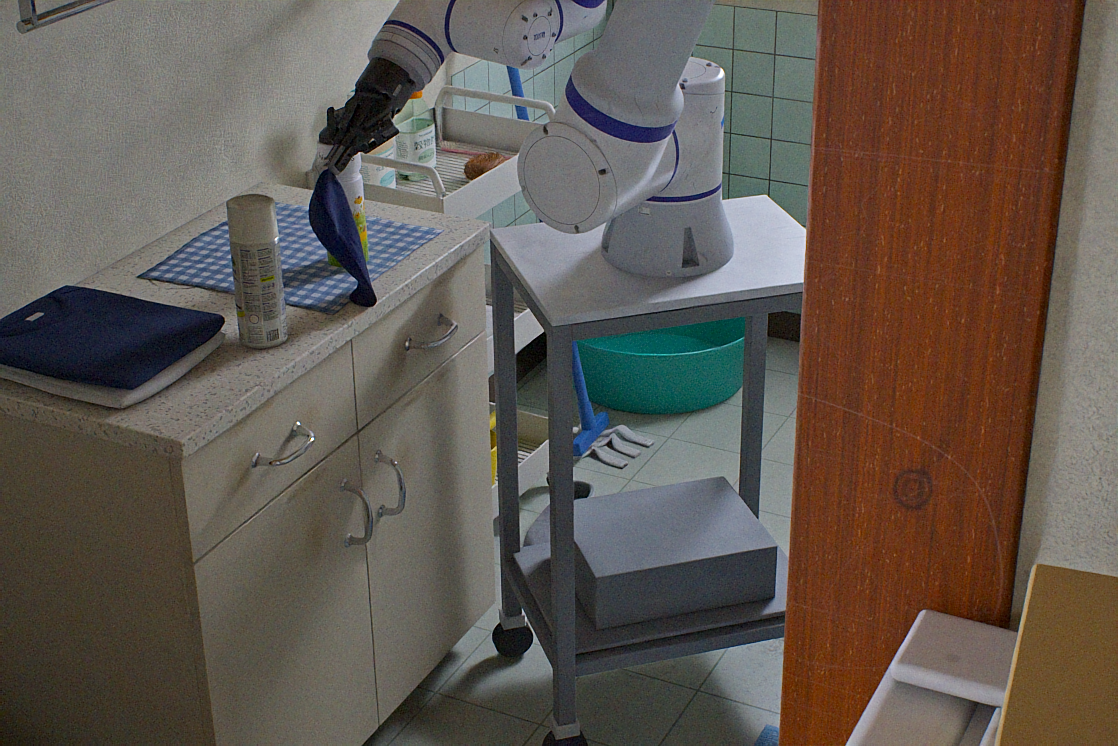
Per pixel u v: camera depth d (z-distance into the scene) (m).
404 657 2.849
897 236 0.902
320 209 2.422
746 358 2.987
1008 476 0.929
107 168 2.632
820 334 0.946
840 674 1.032
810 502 0.993
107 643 2.409
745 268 2.607
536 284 2.566
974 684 0.908
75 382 2.276
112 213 2.662
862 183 0.899
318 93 3.098
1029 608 0.798
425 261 2.666
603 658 2.754
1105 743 0.712
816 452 0.977
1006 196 0.867
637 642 2.777
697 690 3.010
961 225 0.884
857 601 1.005
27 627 2.476
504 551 2.995
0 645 2.523
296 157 3.075
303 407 2.430
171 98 2.736
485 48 2.436
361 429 2.589
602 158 2.333
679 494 2.971
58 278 2.581
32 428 2.297
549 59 3.885
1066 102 0.835
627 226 2.593
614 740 2.893
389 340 2.609
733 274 2.588
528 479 3.468
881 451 0.958
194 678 2.355
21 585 2.444
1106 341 0.882
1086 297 0.878
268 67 2.950
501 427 2.888
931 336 0.916
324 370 2.461
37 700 2.536
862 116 0.884
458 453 2.883
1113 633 0.780
